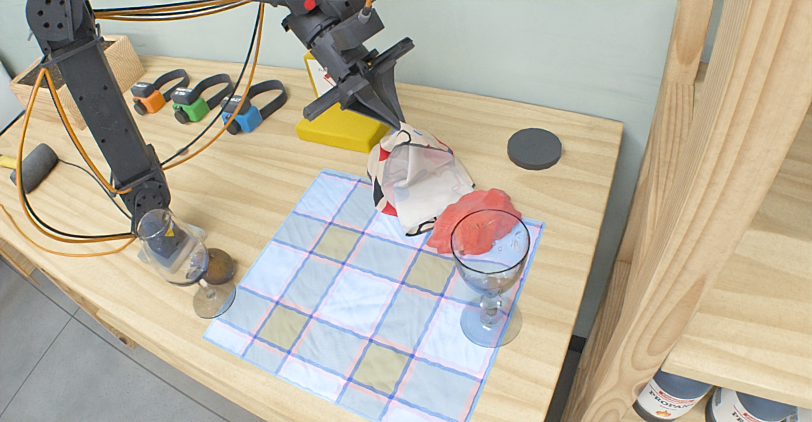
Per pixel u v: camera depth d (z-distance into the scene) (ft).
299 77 3.075
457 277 1.926
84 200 2.638
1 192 2.891
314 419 1.628
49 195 2.744
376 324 1.843
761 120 0.579
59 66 1.421
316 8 1.844
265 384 1.740
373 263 2.032
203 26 3.325
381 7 2.587
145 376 4.903
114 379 4.916
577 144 2.309
